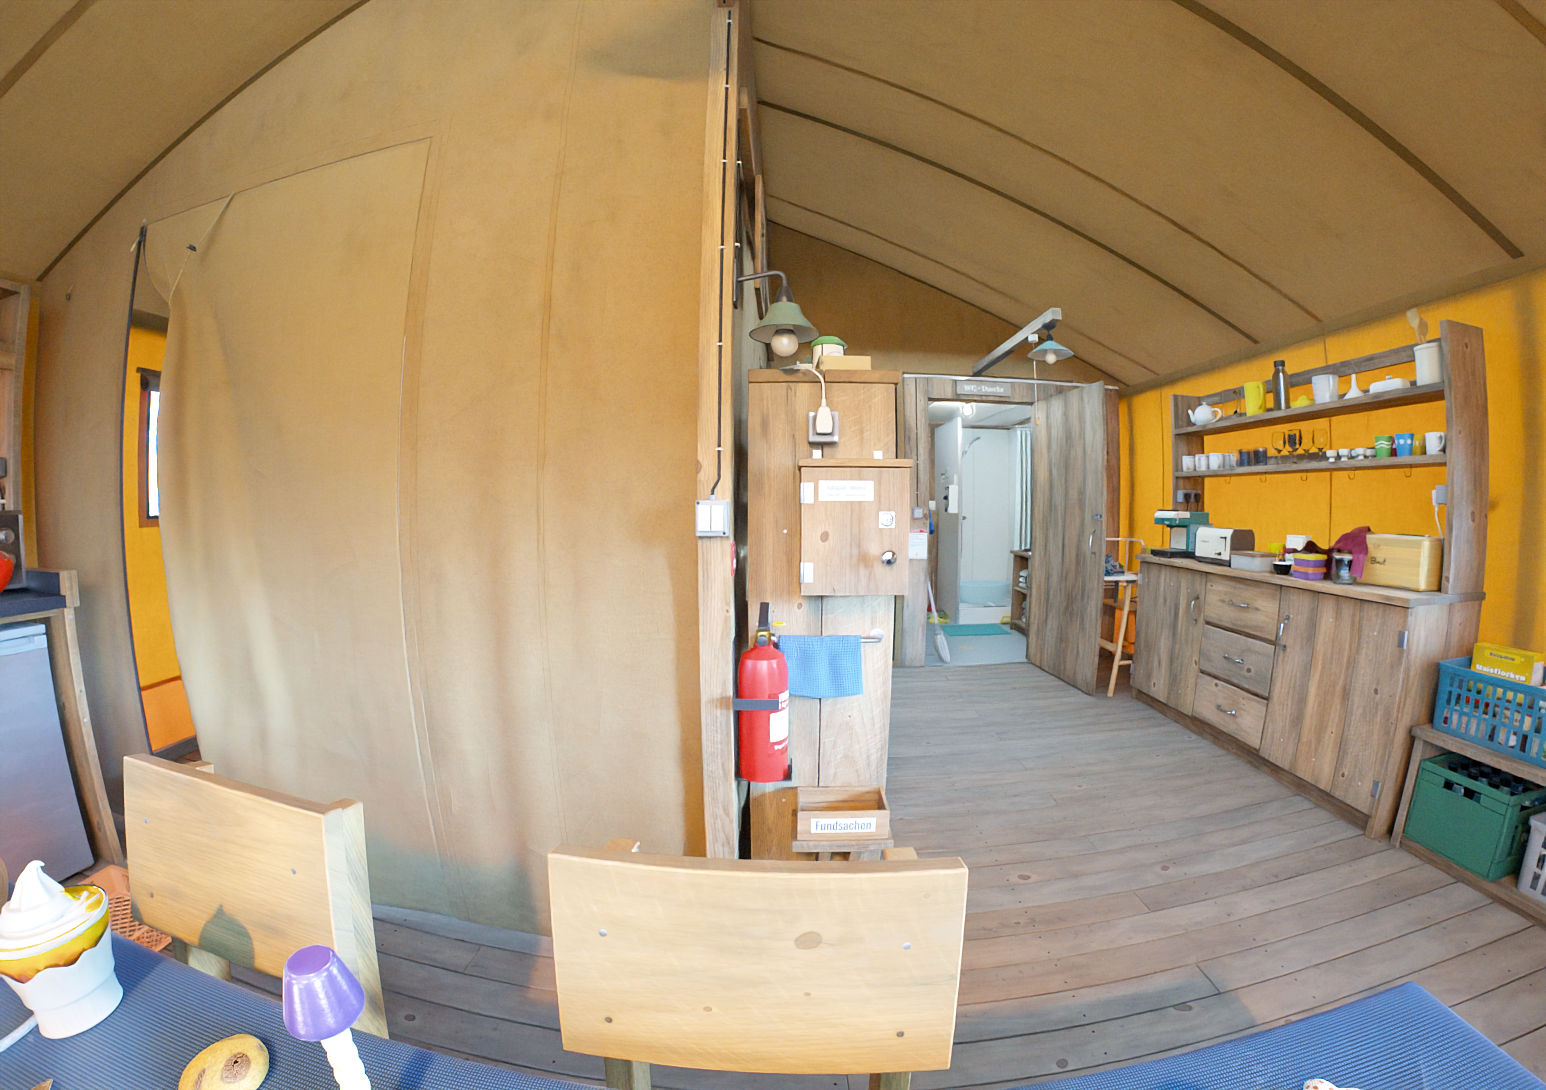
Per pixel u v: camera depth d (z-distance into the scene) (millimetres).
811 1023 402
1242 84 1196
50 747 967
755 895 426
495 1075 280
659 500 1170
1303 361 2091
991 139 2051
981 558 6117
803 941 417
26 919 204
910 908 418
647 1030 406
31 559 1250
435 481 1186
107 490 1223
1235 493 2656
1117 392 3785
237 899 420
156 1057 217
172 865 425
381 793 1242
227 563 1203
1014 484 5907
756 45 2010
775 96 2338
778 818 1309
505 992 1029
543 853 1216
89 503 1230
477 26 1128
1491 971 697
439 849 1230
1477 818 957
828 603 1281
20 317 1039
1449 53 751
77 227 1152
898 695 3316
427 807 1226
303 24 1078
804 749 1299
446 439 1182
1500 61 689
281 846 431
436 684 1207
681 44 1121
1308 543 1794
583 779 1211
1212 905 1197
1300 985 851
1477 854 934
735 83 1086
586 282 1150
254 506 1250
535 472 1179
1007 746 2489
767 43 1973
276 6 983
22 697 911
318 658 1241
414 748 1219
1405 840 1172
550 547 1190
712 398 1123
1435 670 1242
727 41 1073
